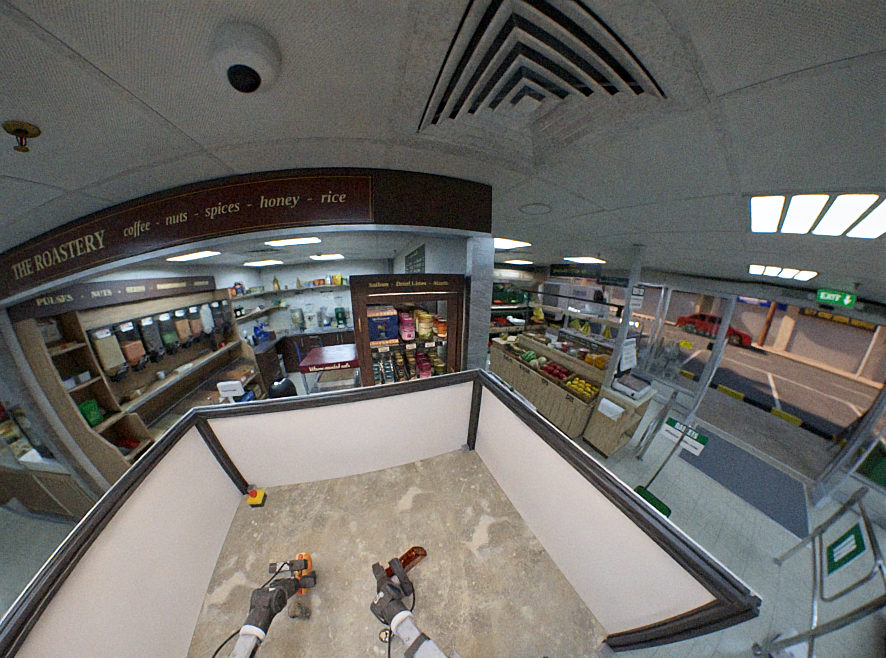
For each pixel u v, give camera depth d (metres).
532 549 0.597
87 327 0.558
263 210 0.545
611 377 1.768
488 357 4.860
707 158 0.257
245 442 0.684
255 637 0.158
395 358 1.167
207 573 0.340
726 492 0.992
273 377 2.957
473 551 0.615
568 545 0.487
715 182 0.321
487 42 0.176
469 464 1.053
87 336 0.555
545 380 2.514
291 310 3.670
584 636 0.285
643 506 0.290
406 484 0.925
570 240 1.691
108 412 0.654
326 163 0.550
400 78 0.256
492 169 0.647
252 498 0.668
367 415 0.866
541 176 0.649
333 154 0.505
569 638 0.292
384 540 0.650
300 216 0.601
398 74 0.245
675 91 0.147
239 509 0.634
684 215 0.608
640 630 0.194
